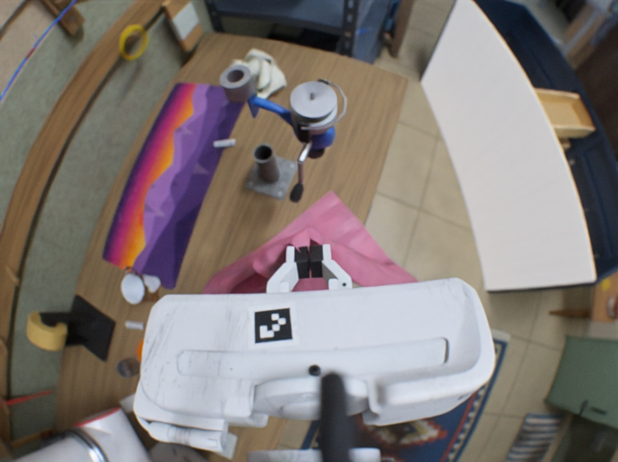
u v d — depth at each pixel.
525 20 0.967
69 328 0.551
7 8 0.154
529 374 1.303
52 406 0.513
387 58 1.716
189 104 0.673
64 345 0.454
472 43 1.018
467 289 0.155
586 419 0.985
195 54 0.714
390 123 0.650
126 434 0.373
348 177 0.626
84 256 0.614
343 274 0.185
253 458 0.099
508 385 1.301
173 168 0.639
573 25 1.574
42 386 0.479
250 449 0.517
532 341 1.343
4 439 0.274
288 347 0.143
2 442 0.258
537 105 0.777
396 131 1.602
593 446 0.761
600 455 0.675
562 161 0.732
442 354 0.133
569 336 1.281
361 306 0.157
